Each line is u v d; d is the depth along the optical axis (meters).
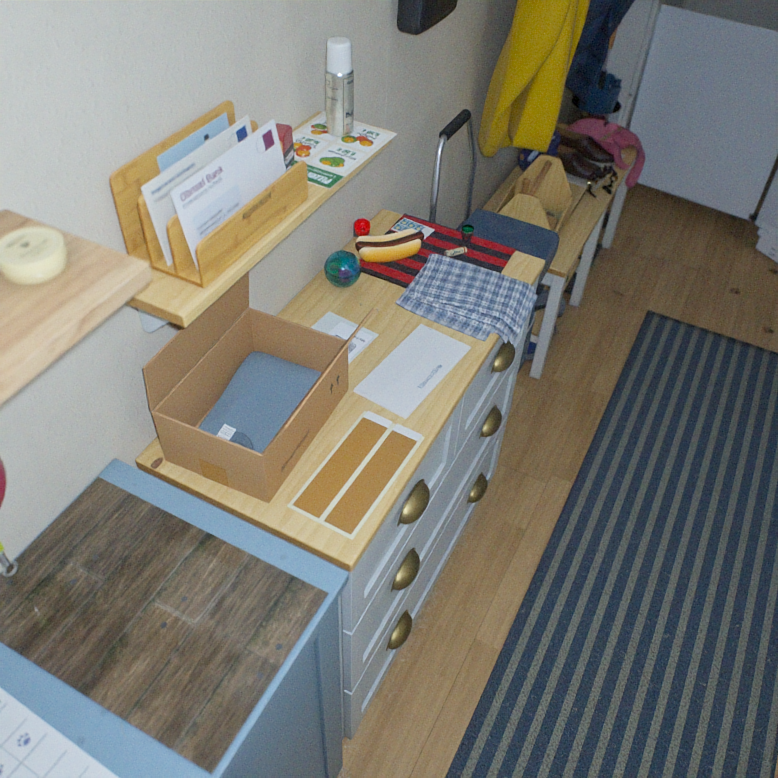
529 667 1.803
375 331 1.411
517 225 1.989
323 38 1.236
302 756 1.235
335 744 1.410
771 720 1.730
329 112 1.207
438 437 1.290
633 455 2.285
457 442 1.458
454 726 1.703
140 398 1.139
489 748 1.667
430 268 1.511
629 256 3.030
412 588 1.591
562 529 2.087
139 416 1.153
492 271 1.514
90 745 0.837
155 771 0.821
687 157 3.096
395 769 1.633
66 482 1.050
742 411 2.434
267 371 1.239
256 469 1.075
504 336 1.425
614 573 1.994
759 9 3.281
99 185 0.905
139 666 0.900
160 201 0.919
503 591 1.950
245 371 1.242
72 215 0.884
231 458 1.085
